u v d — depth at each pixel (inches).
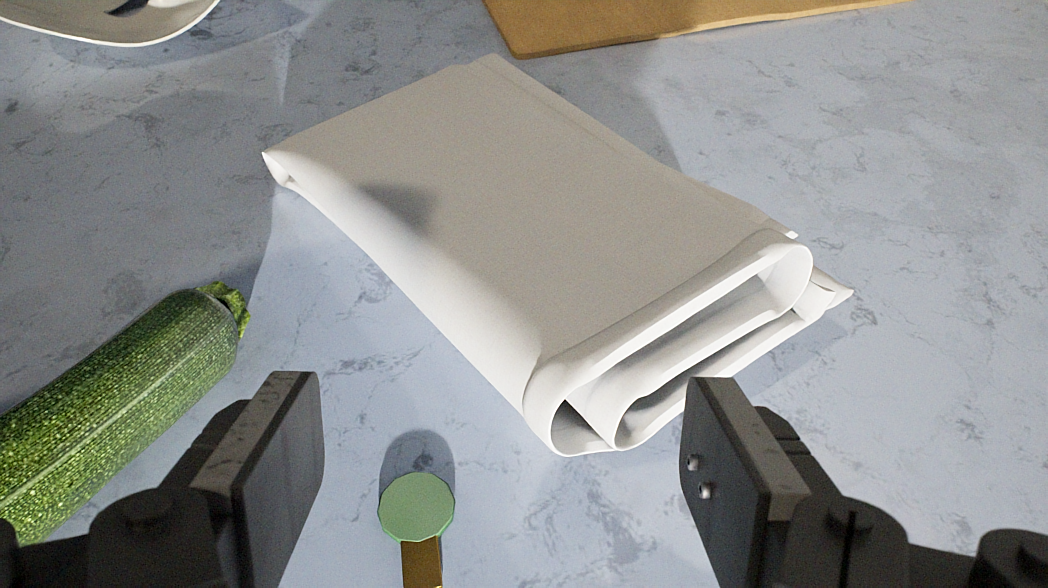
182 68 16.80
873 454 10.10
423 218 10.27
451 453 10.12
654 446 10.19
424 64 16.90
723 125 15.27
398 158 12.14
